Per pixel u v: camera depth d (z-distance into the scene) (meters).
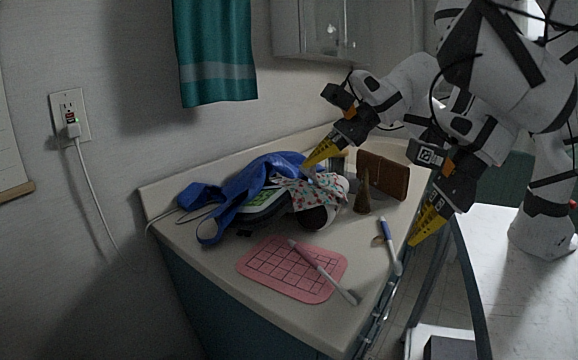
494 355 0.241
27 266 0.346
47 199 0.377
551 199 0.370
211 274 0.414
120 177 0.507
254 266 0.416
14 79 0.280
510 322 0.282
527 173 1.187
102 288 0.498
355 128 0.440
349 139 0.443
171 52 0.536
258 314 0.384
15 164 0.311
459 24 0.197
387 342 0.993
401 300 1.224
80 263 0.449
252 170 0.540
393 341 0.992
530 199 0.421
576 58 0.243
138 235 0.568
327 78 1.157
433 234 1.764
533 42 0.170
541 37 0.165
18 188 0.317
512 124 0.248
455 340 0.715
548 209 0.375
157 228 0.541
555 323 0.244
